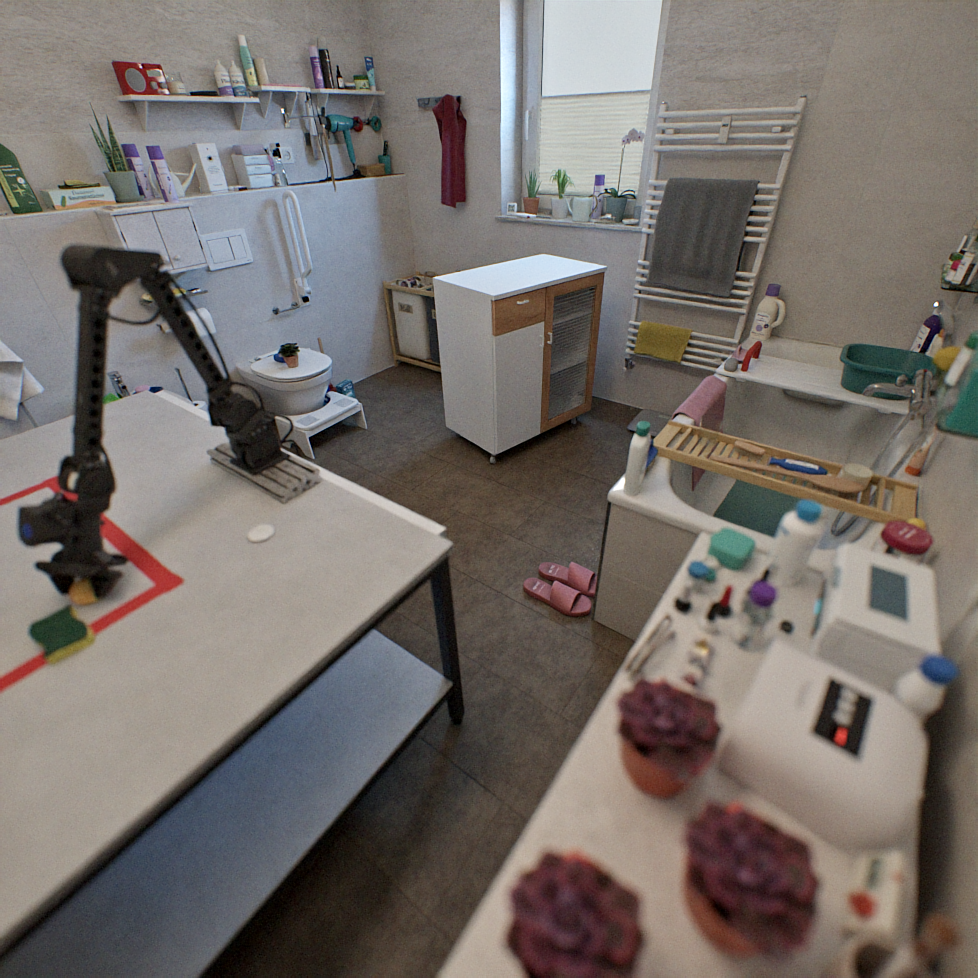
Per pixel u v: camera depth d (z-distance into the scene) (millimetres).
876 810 552
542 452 2753
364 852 1243
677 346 2720
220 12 2399
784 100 2078
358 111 3127
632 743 596
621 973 434
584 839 601
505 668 1658
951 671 634
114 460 1416
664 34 2350
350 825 1292
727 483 2197
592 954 444
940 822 657
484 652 1710
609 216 2716
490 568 2036
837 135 2028
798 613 869
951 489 1177
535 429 2689
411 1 2775
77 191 2089
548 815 623
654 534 1452
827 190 2128
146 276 955
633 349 2994
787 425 2425
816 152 2090
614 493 1468
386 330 3658
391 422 3076
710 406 1933
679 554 1434
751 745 617
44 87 2018
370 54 3067
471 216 3202
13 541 1139
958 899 559
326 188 2922
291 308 2942
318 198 2903
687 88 2246
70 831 658
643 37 2431
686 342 2680
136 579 1032
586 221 2799
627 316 2917
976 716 675
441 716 1527
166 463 1396
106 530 1163
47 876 619
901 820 549
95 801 688
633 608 1656
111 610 966
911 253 2070
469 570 2030
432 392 3415
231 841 1069
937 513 1208
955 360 1072
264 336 2918
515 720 1512
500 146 2869
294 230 2792
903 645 689
